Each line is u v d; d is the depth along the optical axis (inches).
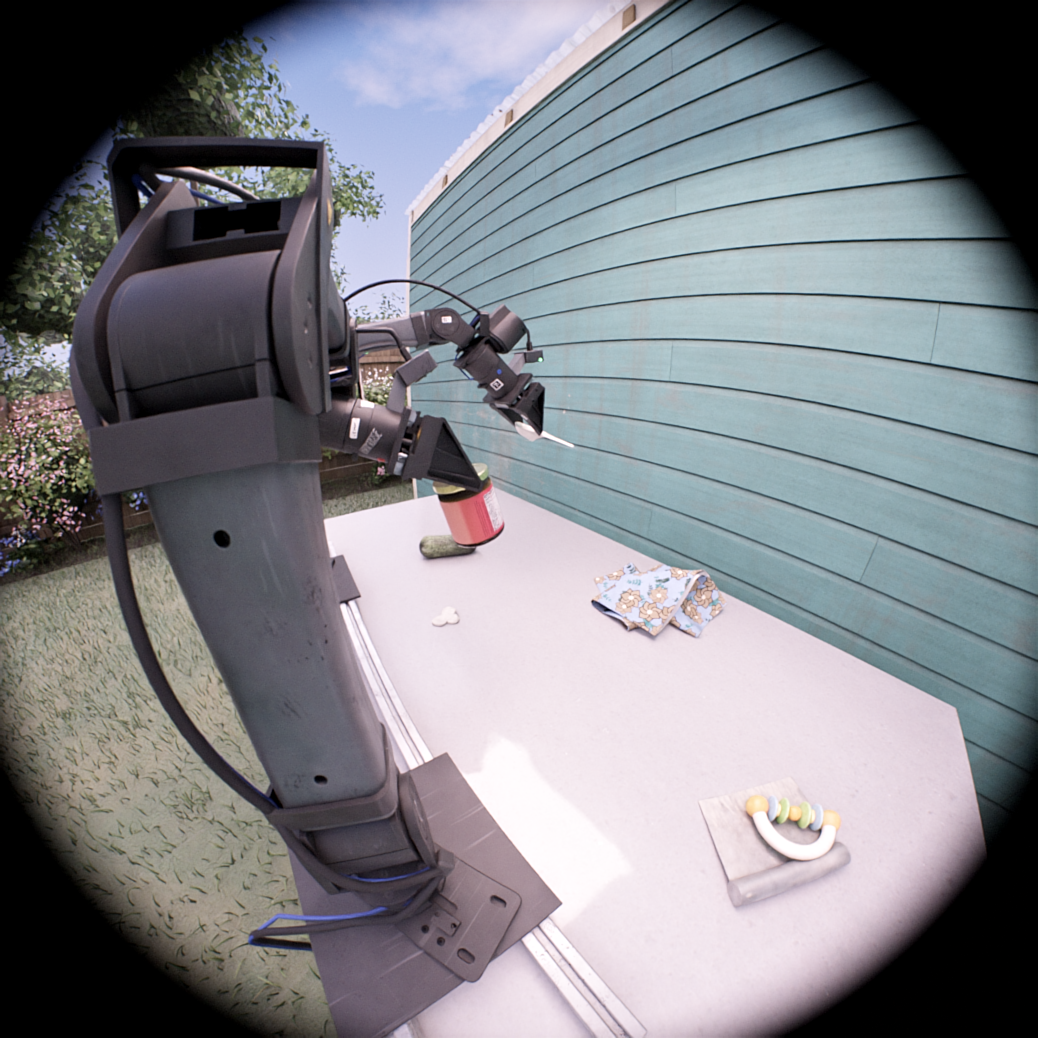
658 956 5.23
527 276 42.41
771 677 16.14
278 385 3.30
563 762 12.73
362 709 5.09
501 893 6.60
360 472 174.08
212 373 2.72
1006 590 10.19
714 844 8.40
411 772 10.75
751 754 11.82
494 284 48.76
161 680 2.71
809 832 7.53
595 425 40.92
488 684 17.10
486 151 39.38
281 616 3.99
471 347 20.41
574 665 18.52
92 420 2.14
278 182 121.66
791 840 7.49
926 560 15.06
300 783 4.25
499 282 47.64
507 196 39.76
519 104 30.83
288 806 4.12
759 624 20.93
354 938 4.97
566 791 11.39
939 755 8.25
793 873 6.14
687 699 15.60
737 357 24.64
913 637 16.08
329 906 5.64
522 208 38.41
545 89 26.62
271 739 4.12
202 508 3.07
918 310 11.72
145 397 2.44
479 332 20.64
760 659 17.68
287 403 3.38
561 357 42.21
